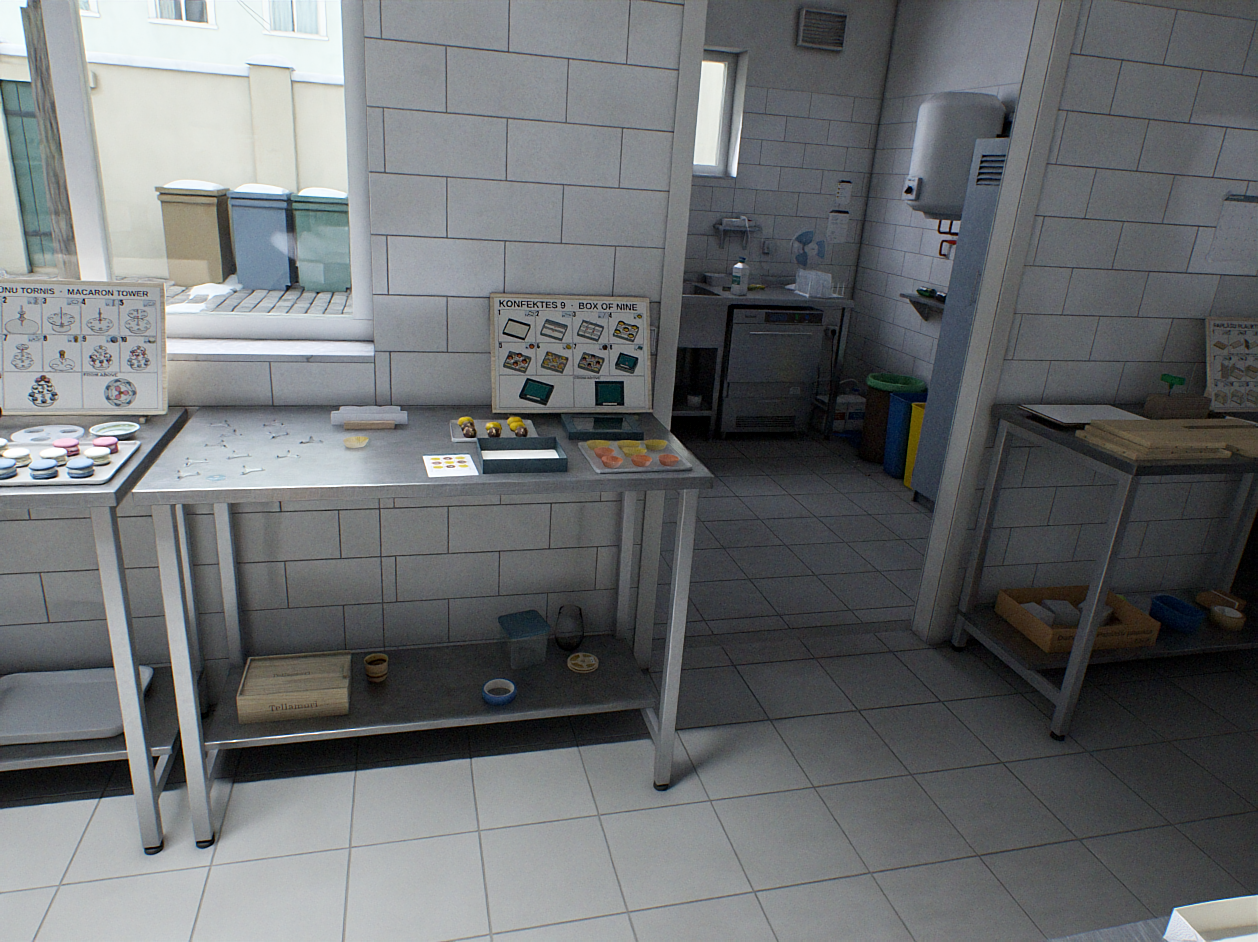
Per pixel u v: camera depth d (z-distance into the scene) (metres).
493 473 1.825
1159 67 2.497
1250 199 2.735
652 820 2.113
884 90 5.366
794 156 5.364
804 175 5.422
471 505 2.427
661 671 2.755
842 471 4.831
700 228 5.370
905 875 1.998
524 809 2.120
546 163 2.161
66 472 1.665
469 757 2.293
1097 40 2.420
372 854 1.951
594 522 2.542
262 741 2.072
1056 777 2.376
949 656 2.964
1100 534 3.067
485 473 1.821
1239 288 2.847
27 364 1.943
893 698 2.694
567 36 2.073
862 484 4.640
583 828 2.072
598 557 2.586
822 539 3.876
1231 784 2.398
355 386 2.231
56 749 1.983
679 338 4.904
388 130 2.046
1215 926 0.786
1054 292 2.670
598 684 2.382
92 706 2.136
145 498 1.617
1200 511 3.153
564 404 2.263
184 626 1.749
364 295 2.340
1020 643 2.763
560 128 2.141
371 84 2.003
